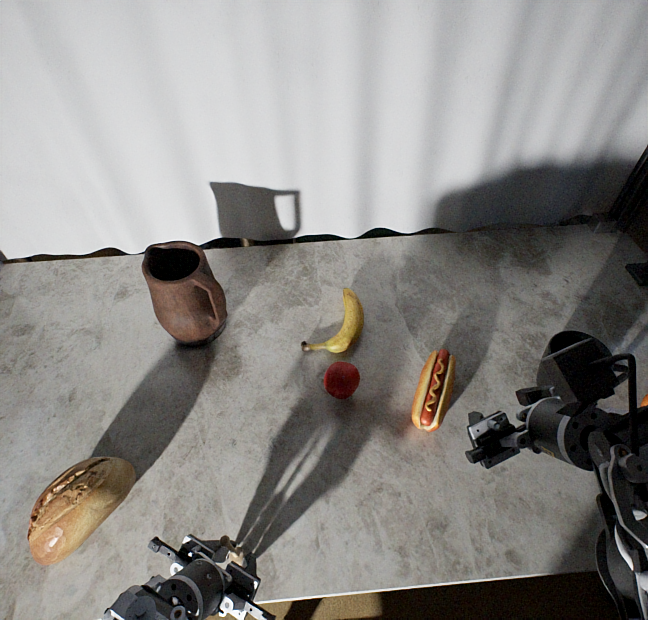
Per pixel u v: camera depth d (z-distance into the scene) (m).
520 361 0.786
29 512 0.627
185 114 0.805
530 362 0.784
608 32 0.747
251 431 0.705
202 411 0.730
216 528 0.608
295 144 0.857
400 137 0.861
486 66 0.765
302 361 0.795
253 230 1.007
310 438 0.695
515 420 0.709
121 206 0.915
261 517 0.617
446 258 0.973
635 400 0.301
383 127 0.856
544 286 0.910
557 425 0.383
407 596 1.150
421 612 1.127
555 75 0.802
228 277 0.945
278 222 0.989
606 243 0.999
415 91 0.785
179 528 0.609
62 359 0.807
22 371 0.791
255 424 0.713
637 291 0.896
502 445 0.432
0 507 0.633
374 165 0.917
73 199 0.911
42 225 0.945
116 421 0.721
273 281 0.934
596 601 1.138
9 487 0.652
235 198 0.946
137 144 0.831
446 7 0.692
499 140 0.881
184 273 0.813
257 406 0.735
